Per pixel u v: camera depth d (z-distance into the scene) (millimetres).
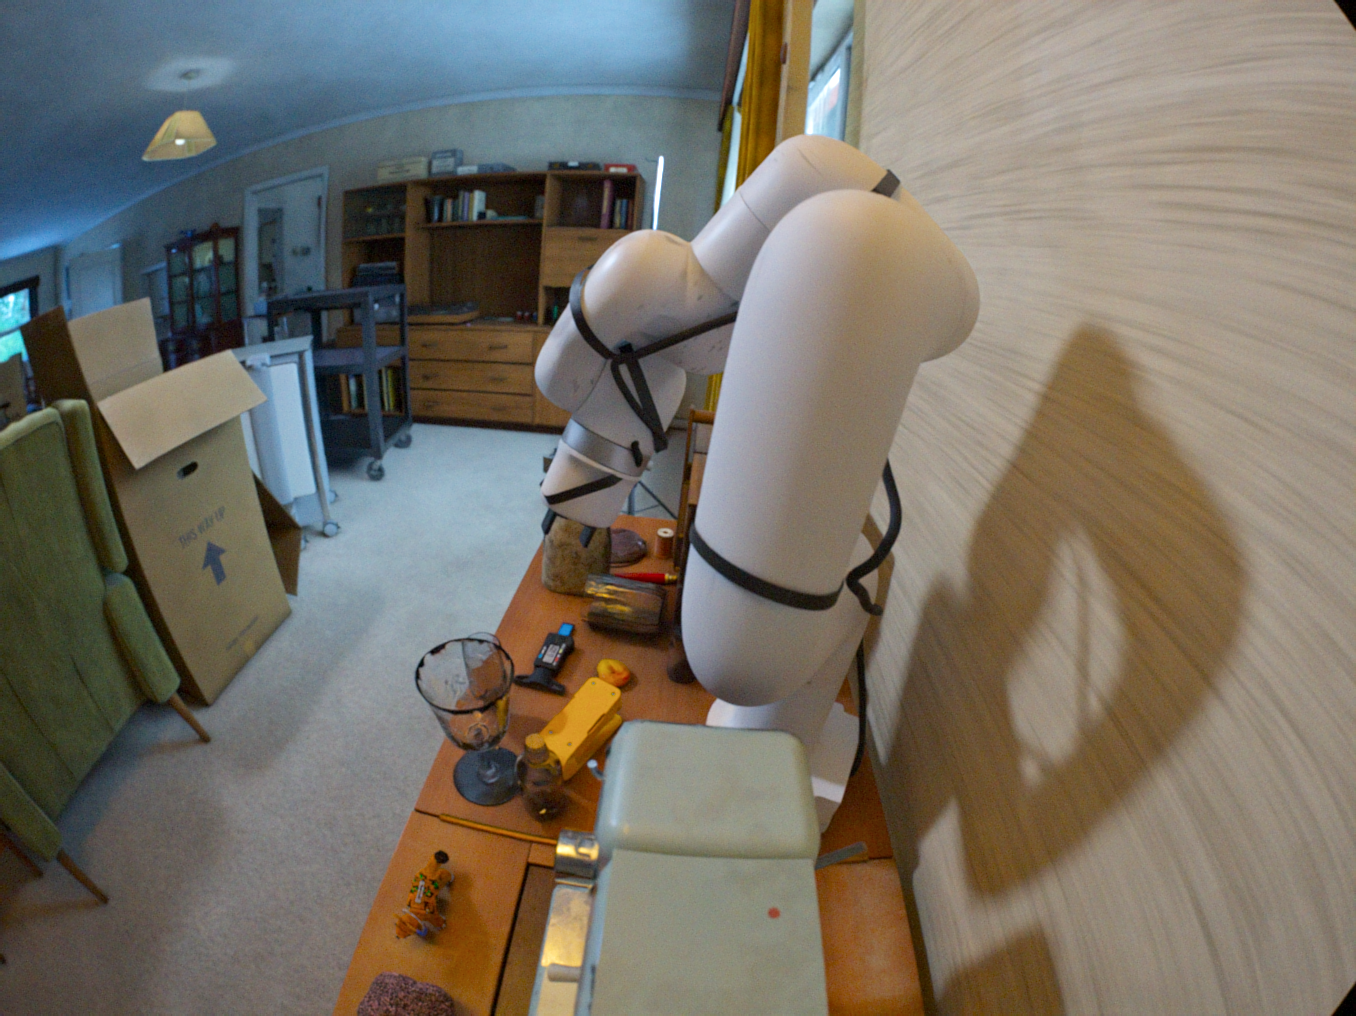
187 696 1109
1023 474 327
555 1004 231
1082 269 247
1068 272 262
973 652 366
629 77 2553
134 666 796
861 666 396
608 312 321
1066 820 208
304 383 1738
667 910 134
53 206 1639
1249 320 116
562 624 638
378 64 1934
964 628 387
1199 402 158
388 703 1328
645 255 302
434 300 3468
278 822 882
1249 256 106
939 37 377
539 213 3055
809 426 184
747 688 253
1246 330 119
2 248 1520
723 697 270
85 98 692
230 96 1665
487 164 2746
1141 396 204
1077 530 260
